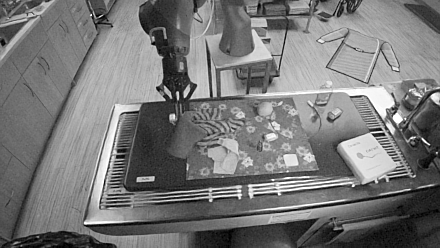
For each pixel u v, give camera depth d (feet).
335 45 10.591
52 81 7.497
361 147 3.060
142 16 2.152
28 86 6.199
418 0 14.523
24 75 6.154
